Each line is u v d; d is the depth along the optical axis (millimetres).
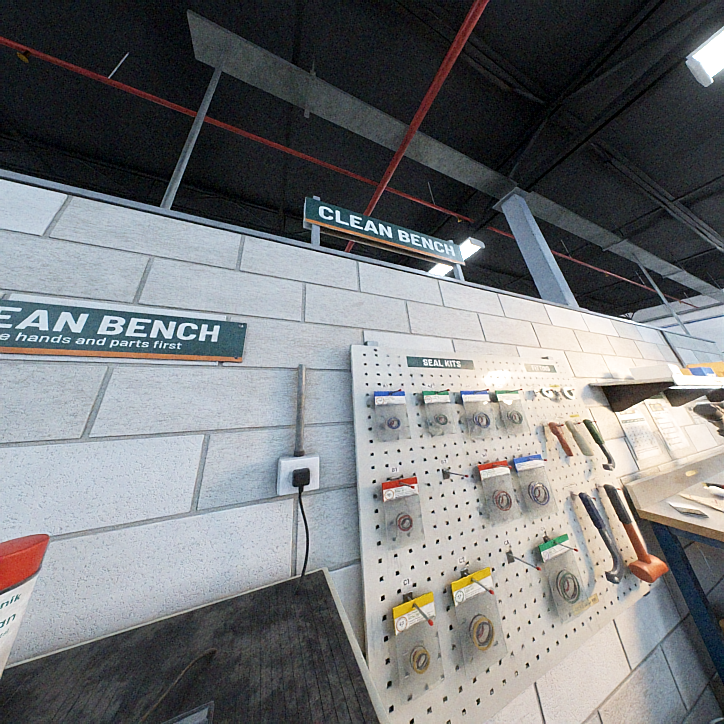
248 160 2060
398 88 1630
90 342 469
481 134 1930
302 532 489
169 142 1905
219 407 517
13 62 1442
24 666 289
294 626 331
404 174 2237
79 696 257
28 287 470
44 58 1182
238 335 588
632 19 1311
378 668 420
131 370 482
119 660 293
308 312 700
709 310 5045
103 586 365
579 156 2139
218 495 460
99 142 1892
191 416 491
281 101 1667
